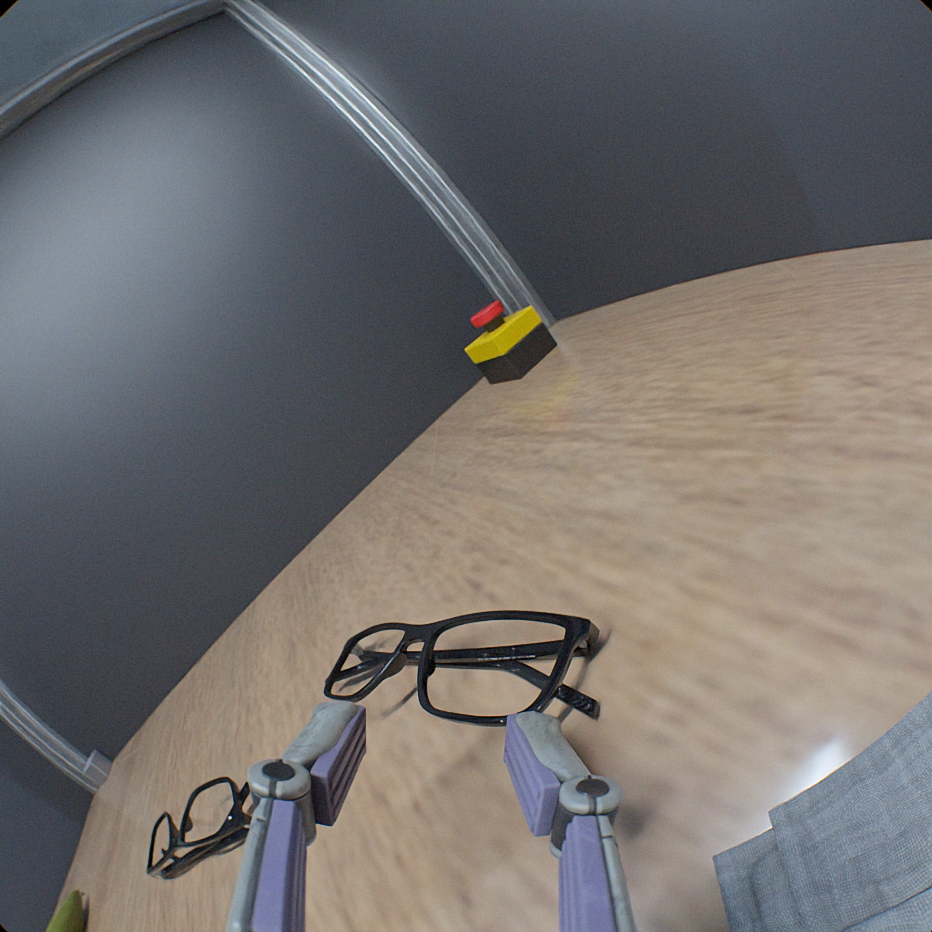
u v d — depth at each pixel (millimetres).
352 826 108
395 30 252
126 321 323
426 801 105
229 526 406
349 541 362
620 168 282
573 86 233
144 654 357
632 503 165
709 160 214
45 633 280
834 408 115
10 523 256
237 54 288
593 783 55
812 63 82
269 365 411
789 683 68
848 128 100
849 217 152
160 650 368
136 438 347
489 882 69
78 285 278
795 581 87
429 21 226
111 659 333
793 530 99
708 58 134
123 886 94
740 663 83
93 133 220
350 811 115
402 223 457
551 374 364
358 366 457
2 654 230
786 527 102
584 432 240
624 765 82
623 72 192
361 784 125
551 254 436
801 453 116
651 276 358
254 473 415
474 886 69
